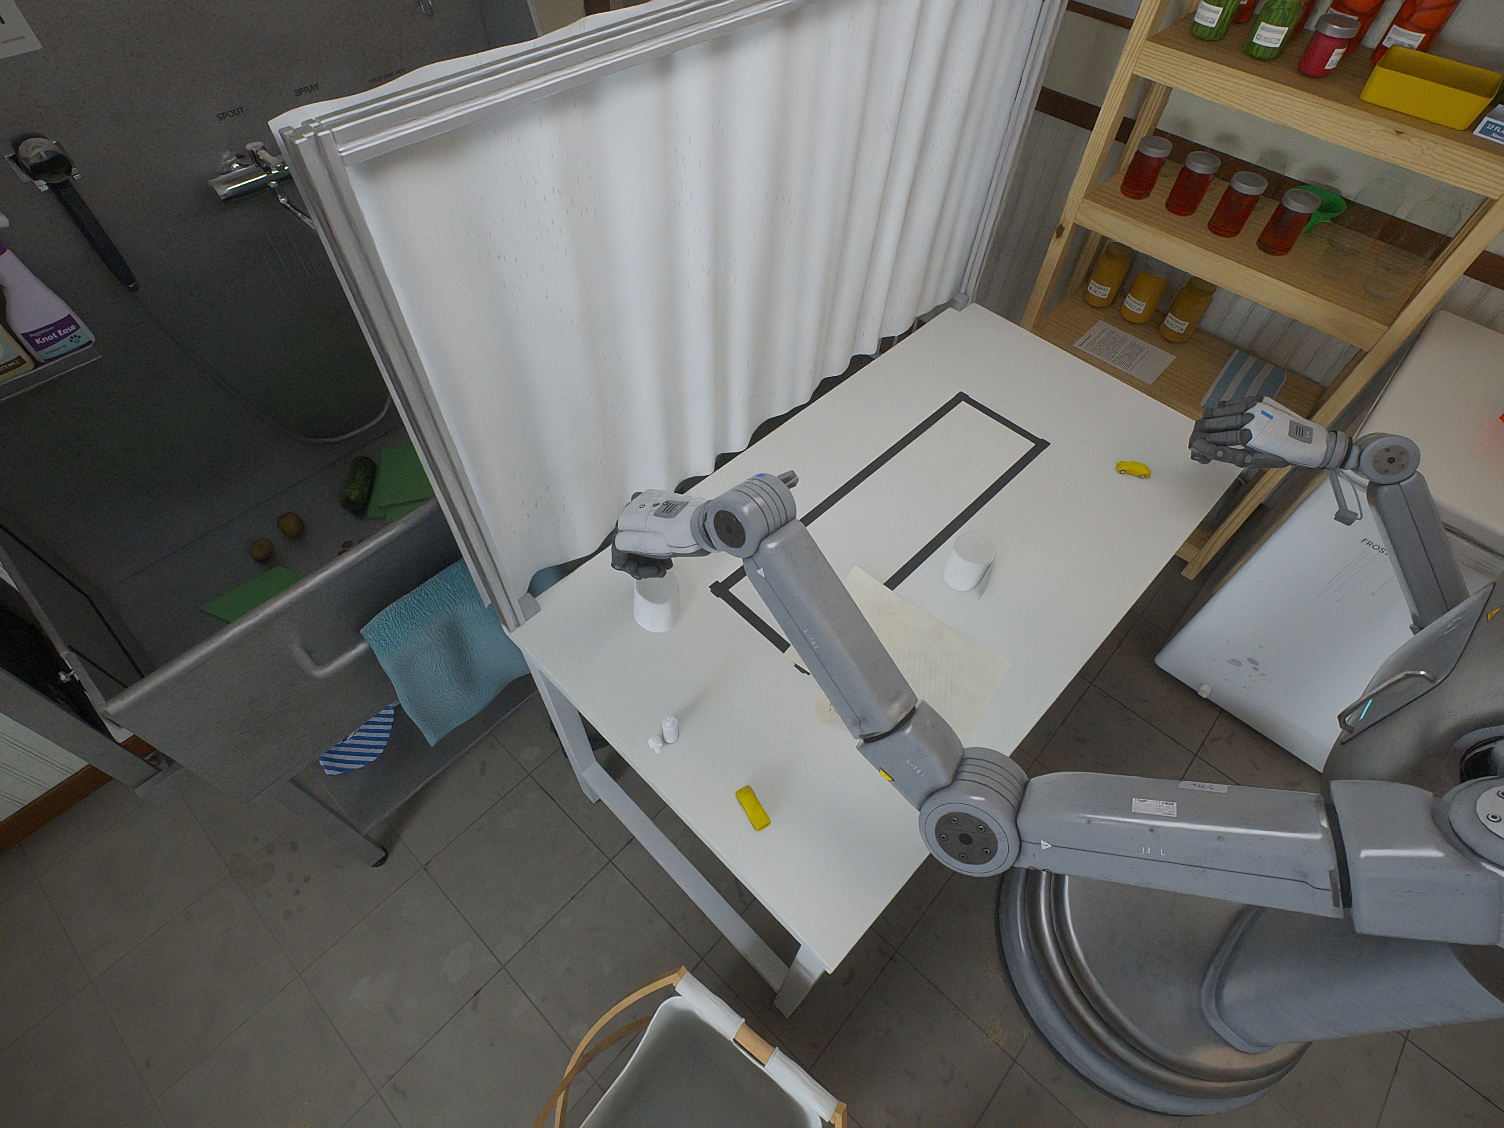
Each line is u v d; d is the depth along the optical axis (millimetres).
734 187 1031
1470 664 736
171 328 1270
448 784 1849
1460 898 616
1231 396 1997
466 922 1669
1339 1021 1099
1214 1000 1348
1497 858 600
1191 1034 1345
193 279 1293
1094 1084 1487
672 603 1151
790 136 1054
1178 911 1467
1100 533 1344
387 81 1342
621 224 934
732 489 859
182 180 1202
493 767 1878
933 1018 1591
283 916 1662
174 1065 1495
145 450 1392
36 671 1132
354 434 1650
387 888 1704
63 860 1713
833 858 998
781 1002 1480
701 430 1304
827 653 850
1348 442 1216
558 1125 1334
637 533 964
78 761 1739
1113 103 1683
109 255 1142
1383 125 1402
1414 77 1363
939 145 1343
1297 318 1688
